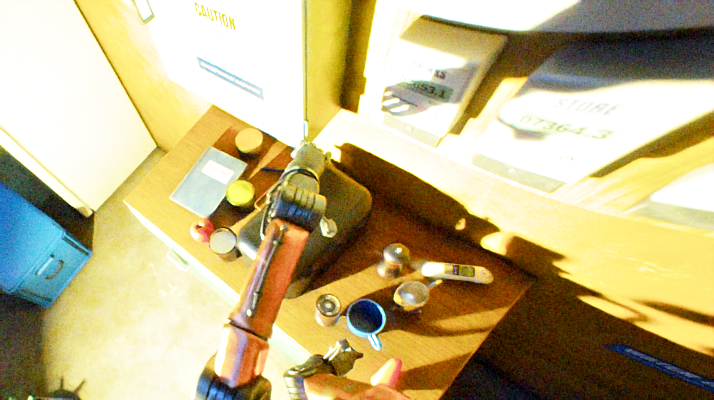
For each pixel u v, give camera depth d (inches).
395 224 43.53
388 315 40.21
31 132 69.62
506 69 24.63
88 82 72.17
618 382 45.76
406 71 26.23
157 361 76.38
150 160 96.10
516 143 25.20
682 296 32.84
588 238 31.94
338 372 30.84
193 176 52.18
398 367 36.42
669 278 31.95
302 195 23.74
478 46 23.35
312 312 42.21
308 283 42.04
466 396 62.00
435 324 38.84
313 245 37.99
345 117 38.81
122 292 84.11
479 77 24.27
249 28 29.03
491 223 36.46
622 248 31.38
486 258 39.97
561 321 42.03
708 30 20.90
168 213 51.80
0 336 87.85
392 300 40.65
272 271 22.70
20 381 82.40
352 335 40.36
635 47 21.29
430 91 26.17
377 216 44.39
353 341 40.12
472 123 28.72
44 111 69.15
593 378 47.63
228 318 23.24
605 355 42.94
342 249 41.92
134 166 93.72
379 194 45.23
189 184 51.86
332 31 28.57
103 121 79.57
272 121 36.97
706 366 37.89
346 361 32.61
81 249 86.59
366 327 40.16
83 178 84.28
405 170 38.78
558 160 24.66
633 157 25.36
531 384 57.95
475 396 61.77
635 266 32.22
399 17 26.25
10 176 106.35
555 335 44.65
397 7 25.84
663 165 25.20
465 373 63.07
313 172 26.70
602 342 41.43
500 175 28.47
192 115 65.74
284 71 30.04
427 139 30.32
